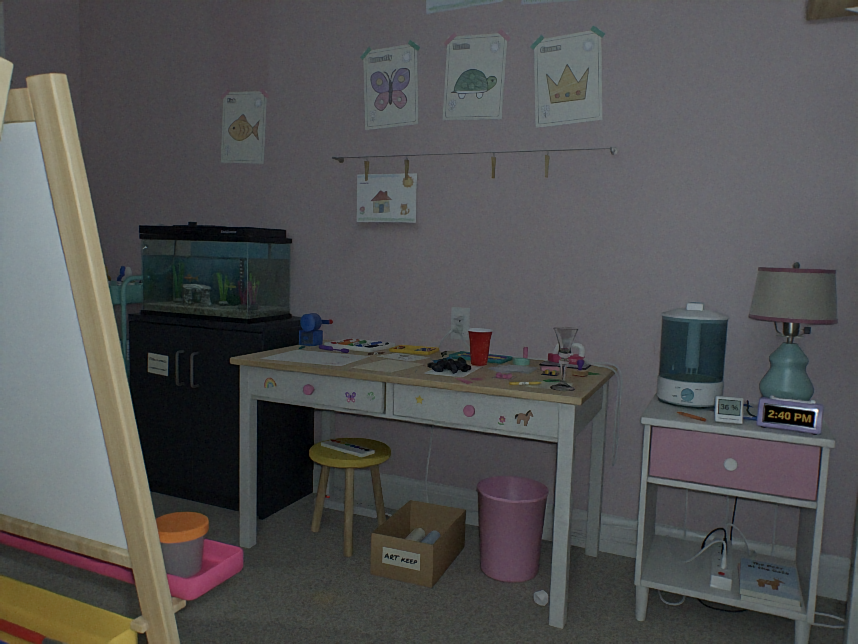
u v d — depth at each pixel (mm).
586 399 1724
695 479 1720
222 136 2750
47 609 877
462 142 2332
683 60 2024
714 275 2038
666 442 1741
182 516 921
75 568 2012
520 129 2245
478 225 2333
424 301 2442
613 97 2115
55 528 838
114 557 794
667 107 2053
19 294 734
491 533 2005
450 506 2452
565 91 2173
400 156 2433
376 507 2329
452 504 2448
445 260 2395
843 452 1937
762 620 1835
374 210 2434
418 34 2365
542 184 2230
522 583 2002
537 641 1703
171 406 2520
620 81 2103
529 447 2324
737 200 1996
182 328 2466
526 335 2295
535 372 2013
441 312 2418
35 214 687
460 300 2384
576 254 2203
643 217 2108
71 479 794
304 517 2445
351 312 2571
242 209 2742
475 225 2338
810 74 1894
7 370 784
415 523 2289
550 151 2210
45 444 795
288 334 2474
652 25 2051
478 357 2094
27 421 797
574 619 1812
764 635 1762
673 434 1732
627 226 2130
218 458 2447
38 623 872
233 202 2757
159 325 2511
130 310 3045
